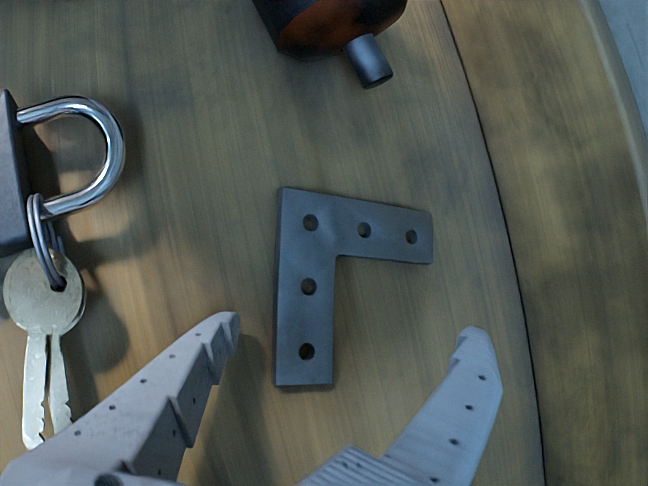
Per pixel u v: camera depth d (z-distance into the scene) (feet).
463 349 0.329
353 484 0.178
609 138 0.471
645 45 0.444
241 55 0.474
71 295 0.321
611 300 0.505
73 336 0.358
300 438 0.449
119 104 0.403
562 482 0.595
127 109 0.407
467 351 0.326
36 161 0.358
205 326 0.364
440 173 0.592
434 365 0.545
